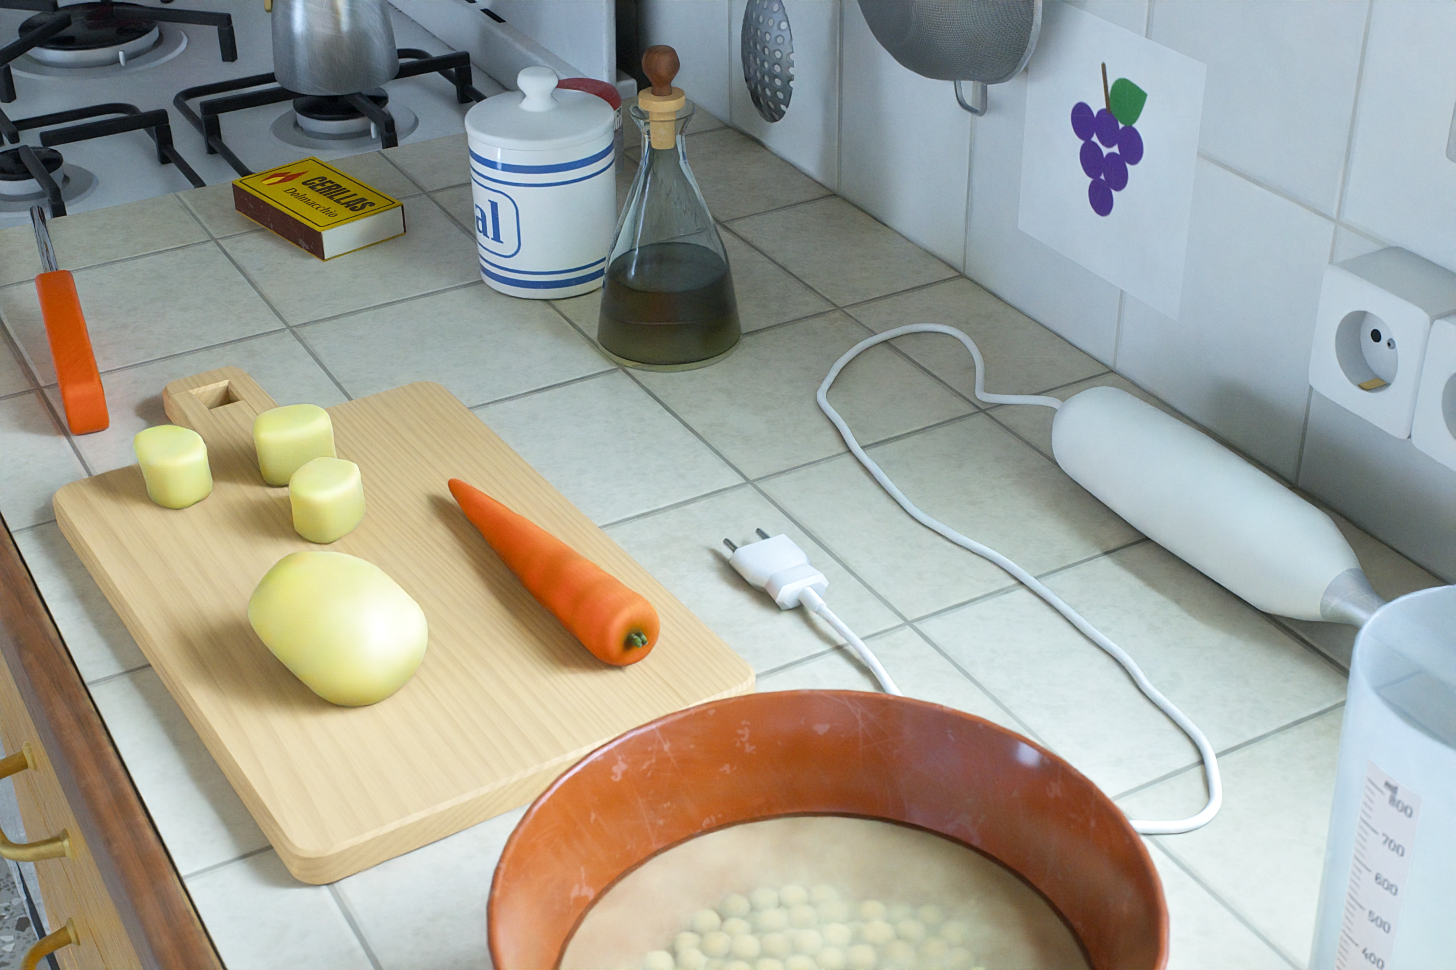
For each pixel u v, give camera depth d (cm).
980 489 106.3
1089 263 116.6
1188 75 104.8
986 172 123.3
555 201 122.5
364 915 79.7
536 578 93.2
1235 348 107.4
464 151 147.2
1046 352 119.4
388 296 126.9
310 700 88.6
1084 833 70.5
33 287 128.7
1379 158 94.8
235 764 85.0
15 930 207.6
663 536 102.9
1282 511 93.7
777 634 95.5
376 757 85.2
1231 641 94.5
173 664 91.0
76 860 124.8
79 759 88.2
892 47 114.5
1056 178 117.2
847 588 98.7
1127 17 107.9
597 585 90.4
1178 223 108.7
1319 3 95.5
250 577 96.9
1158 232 110.4
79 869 124.6
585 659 90.9
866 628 95.8
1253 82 100.8
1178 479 97.6
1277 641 94.5
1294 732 88.7
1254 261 104.3
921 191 130.2
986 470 108.0
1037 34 110.7
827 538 102.5
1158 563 100.2
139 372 118.7
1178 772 86.5
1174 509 97.3
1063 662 93.3
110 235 135.3
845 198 138.9
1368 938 66.2
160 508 102.3
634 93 158.3
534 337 121.9
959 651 94.1
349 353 120.4
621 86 157.5
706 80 152.2
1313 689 91.3
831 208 137.6
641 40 160.1
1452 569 97.8
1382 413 93.1
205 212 138.4
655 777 73.9
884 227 134.8
